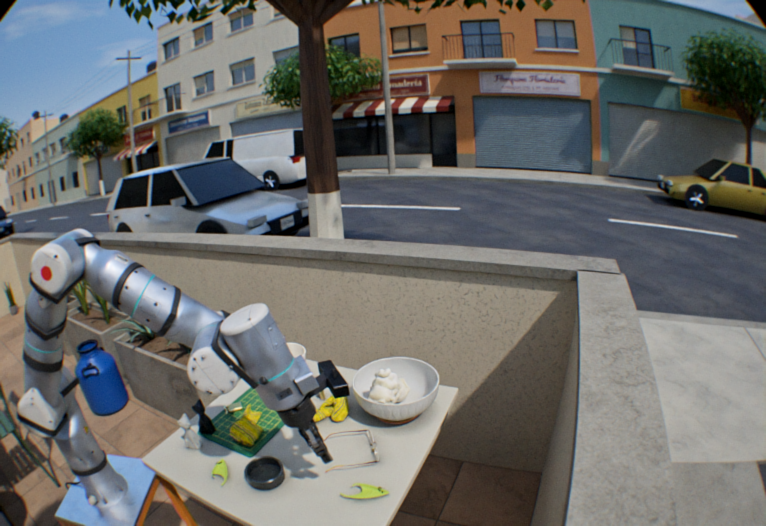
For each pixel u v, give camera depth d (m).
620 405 0.666
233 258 2.017
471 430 1.802
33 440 1.835
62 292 0.634
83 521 0.756
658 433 0.570
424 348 1.744
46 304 0.601
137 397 2.416
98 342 2.424
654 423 0.597
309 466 0.973
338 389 0.759
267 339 0.707
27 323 0.602
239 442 1.052
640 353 0.820
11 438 1.790
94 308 2.910
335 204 3.190
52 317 0.628
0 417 1.391
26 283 4.019
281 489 0.893
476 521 1.515
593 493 0.488
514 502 1.586
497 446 1.777
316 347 1.993
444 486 1.739
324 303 1.875
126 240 2.387
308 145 3.021
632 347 0.849
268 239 2.007
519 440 1.716
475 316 1.597
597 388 0.729
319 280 1.840
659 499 0.437
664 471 0.485
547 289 1.439
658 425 0.589
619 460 0.538
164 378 2.108
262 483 0.874
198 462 0.968
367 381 1.228
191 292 2.265
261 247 1.893
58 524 1.275
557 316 1.457
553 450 1.326
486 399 1.710
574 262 1.433
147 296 0.717
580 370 0.797
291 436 1.086
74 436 0.773
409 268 1.640
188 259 2.176
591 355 0.845
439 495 1.688
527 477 1.719
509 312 1.532
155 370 2.126
